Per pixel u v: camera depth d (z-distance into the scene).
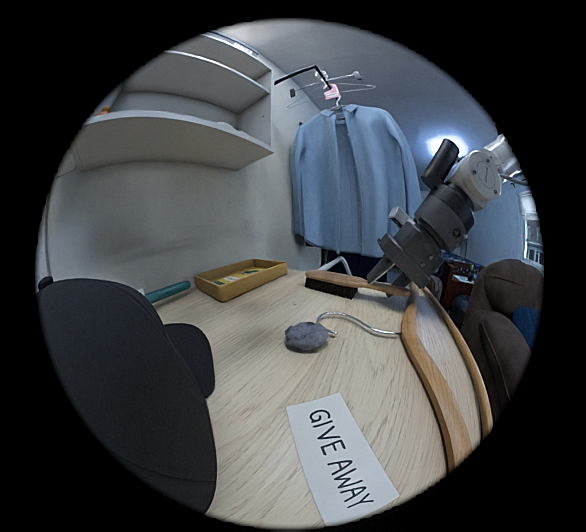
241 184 0.427
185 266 0.325
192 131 0.144
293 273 0.424
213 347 0.143
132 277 0.202
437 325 0.133
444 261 1.182
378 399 0.073
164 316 0.193
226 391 0.091
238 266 0.440
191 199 0.301
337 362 0.122
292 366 0.123
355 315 0.199
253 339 0.162
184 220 0.300
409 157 0.332
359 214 0.540
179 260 0.308
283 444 0.050
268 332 0.176
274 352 0.142
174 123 0.100
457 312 0.817
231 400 0.083
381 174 0.375
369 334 0.155
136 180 0.157
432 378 0.061
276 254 0.647
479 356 0.161
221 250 0.416
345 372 0.109
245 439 0.052
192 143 0.182
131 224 0.181
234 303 0.253
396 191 0.396
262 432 0.059
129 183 0.144
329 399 0.084
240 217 0.455
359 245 0.578
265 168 0.499
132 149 0.091
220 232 0.402
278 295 0.283
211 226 0.373
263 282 0.338
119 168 0.103
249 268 0.476
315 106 0.755
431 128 0.471
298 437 0.055
